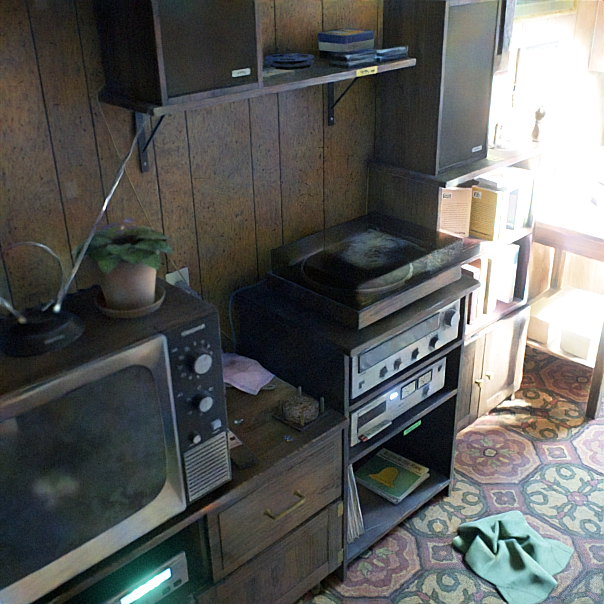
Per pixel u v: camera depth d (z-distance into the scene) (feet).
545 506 7.957
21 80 4.937
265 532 5.761
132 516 4.781
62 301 4.802
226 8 4.980
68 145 5.314
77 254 4.445
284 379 6.682
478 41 6.906
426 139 7.015
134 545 4.812
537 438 9.021
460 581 7.062
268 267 7.140
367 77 7.277
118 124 5.540
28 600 4.324
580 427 9.205
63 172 5.352
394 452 8.424
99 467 4.411
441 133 6.952
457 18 6.581
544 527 7.679
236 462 5.460
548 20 9.256
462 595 6.913
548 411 9.521
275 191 6.888
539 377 10.246
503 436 9.069
